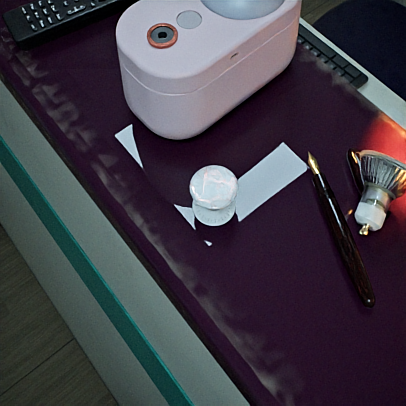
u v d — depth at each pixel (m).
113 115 0.571
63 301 1.397
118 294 0.838
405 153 0.542
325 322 0.456
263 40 0.519
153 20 0.513
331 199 0.499
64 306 1.427
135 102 0.527
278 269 0.481
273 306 0.464
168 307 0.651
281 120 0.565
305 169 0.534
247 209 0.512
